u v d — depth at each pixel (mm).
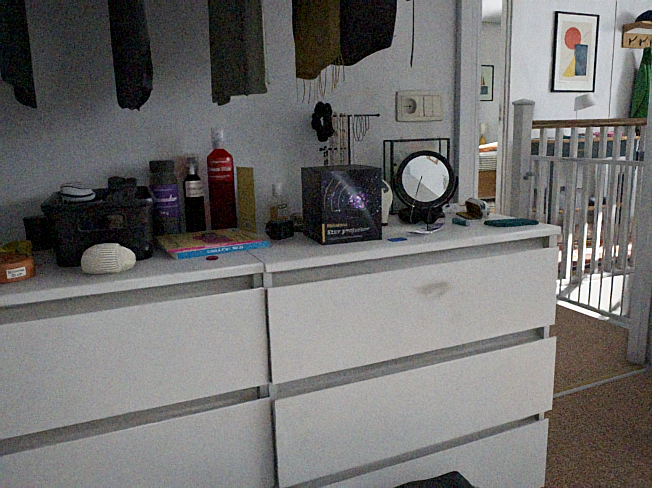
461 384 1230
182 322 971
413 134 1559
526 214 3098
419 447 1214
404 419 1184
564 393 2004
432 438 1225
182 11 1262
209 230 1245
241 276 1037
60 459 928
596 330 2597
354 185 1142
